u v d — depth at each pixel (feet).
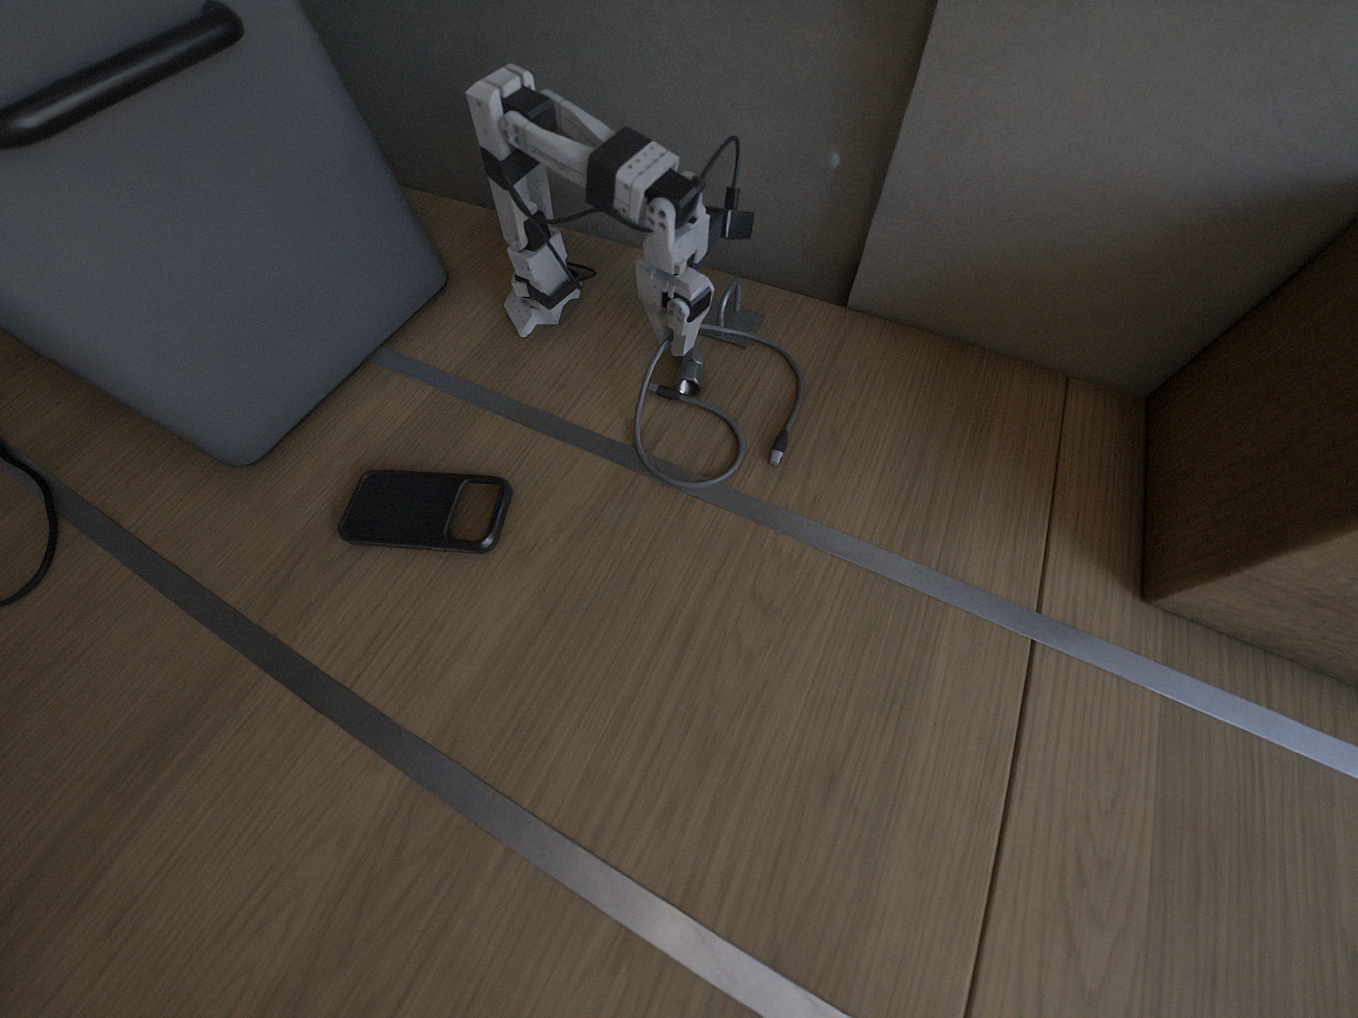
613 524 1.462
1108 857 1.007
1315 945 0.905
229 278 1.338
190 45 0.992
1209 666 1.184
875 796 1.090
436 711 1.223
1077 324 1.539
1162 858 0.999
